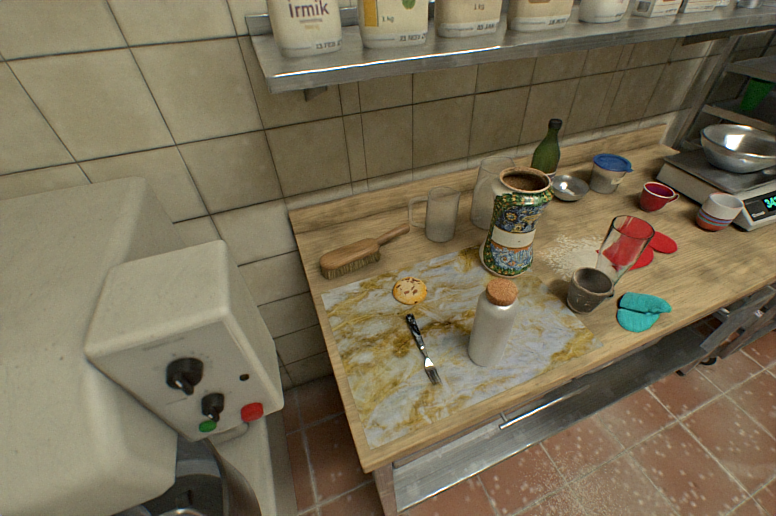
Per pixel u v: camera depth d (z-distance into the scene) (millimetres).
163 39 666
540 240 998
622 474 1300
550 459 1347
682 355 1428
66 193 681
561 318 792
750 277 871
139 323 415
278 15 524
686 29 725
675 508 1216
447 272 911
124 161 769
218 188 889
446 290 864
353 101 882
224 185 890
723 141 1141
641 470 1309
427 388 676
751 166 1004
